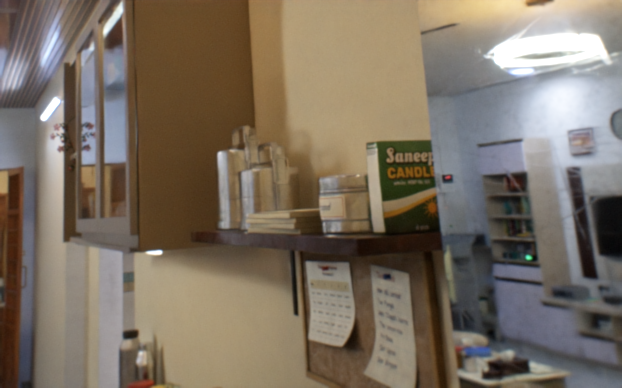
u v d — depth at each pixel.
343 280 1.434
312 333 1.544
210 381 2.237
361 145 1.396
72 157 2.926
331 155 1.512
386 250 0.989
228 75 1.917
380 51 1.334
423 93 1.207
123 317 4.341
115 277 4.152
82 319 5.421
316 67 1.582
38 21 4.655
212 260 2.242
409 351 1.226
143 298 3.094
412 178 1.054
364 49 1.389
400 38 1.273
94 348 4.180
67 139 2.994
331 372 1.484
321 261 1.524
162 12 1.888
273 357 1.788
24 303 7.845
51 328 6.151
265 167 1.511
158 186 1.803
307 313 1.588
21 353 7.758
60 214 5.850
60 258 5.762
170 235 1.792
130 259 4.411
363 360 1.366
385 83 1.317
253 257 1.921
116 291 4.141
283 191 1.485
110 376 4.057
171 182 1.816
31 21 4.634
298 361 1.655
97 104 2.242
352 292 1.401
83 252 5.502
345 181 1.119
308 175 1.614
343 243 1.012
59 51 5.509
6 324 7.642
